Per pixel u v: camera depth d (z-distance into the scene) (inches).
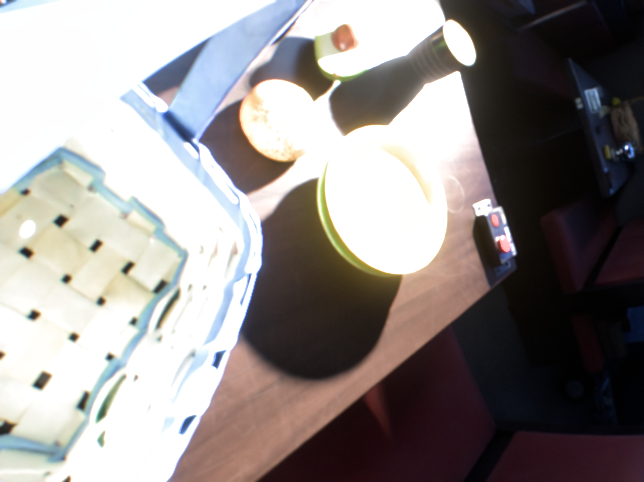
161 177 4.23
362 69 11.01
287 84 8.72
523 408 68.55
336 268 10.63
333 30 10.19
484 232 19.62
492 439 32.41
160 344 3.94
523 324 73.78
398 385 23.02
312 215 10.09
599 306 64.43
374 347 11.33
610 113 85.48
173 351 3.90
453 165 18.62
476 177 20.64
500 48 58.60
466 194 19.29
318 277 9.87
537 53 74.25
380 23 14.44
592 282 71.83
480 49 57.16
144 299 4.66
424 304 14.38
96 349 3.48
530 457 25.96
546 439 28.10
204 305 4.57
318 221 10.28
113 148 3.52
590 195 90.51
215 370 3.83
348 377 9.93
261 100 7.72
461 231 18.15
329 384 9.18
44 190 2.89
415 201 13.24
